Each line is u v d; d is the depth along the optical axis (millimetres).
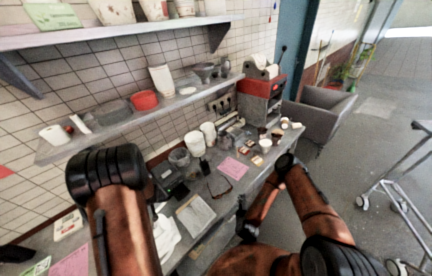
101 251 180
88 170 201
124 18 501
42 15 386
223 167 989
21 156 574
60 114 600
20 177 597
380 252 1147
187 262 1089
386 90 3218
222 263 410
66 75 567
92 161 208
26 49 482
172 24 563
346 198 1498
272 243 1268
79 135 565
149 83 786
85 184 197
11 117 518
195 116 1106
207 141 1119
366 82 3658
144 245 209
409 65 4259
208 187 847
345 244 282
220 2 710
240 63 1202
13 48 352
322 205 344
